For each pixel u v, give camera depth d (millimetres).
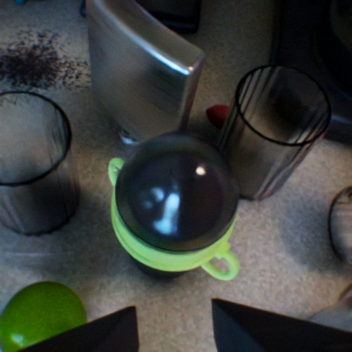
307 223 369
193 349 315
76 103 396
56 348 74
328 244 363
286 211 372
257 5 478
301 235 363
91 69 349
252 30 460
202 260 256
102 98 361
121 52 290
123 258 338
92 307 320
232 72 432
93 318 316
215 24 458
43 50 417
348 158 403
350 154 405
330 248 361
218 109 380
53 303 265
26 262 329
